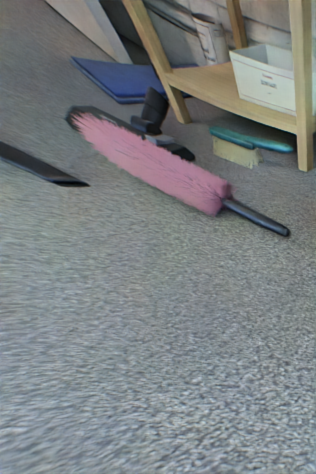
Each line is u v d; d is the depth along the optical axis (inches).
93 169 28.45
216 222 23.51
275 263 20.03
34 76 39.56
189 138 35.29
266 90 29.86
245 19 41.02
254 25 40.47
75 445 12.60
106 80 39.69
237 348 15.22
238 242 21.69
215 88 34.12
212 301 17.55
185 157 30.12
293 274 19.24
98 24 44.51
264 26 39.76
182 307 17.22
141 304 17.40
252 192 27.01
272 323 16.35
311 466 11.56
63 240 21.35
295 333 15.86
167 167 24.30
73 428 13.00
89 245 21.11
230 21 40.37
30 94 36.44
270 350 15.12
